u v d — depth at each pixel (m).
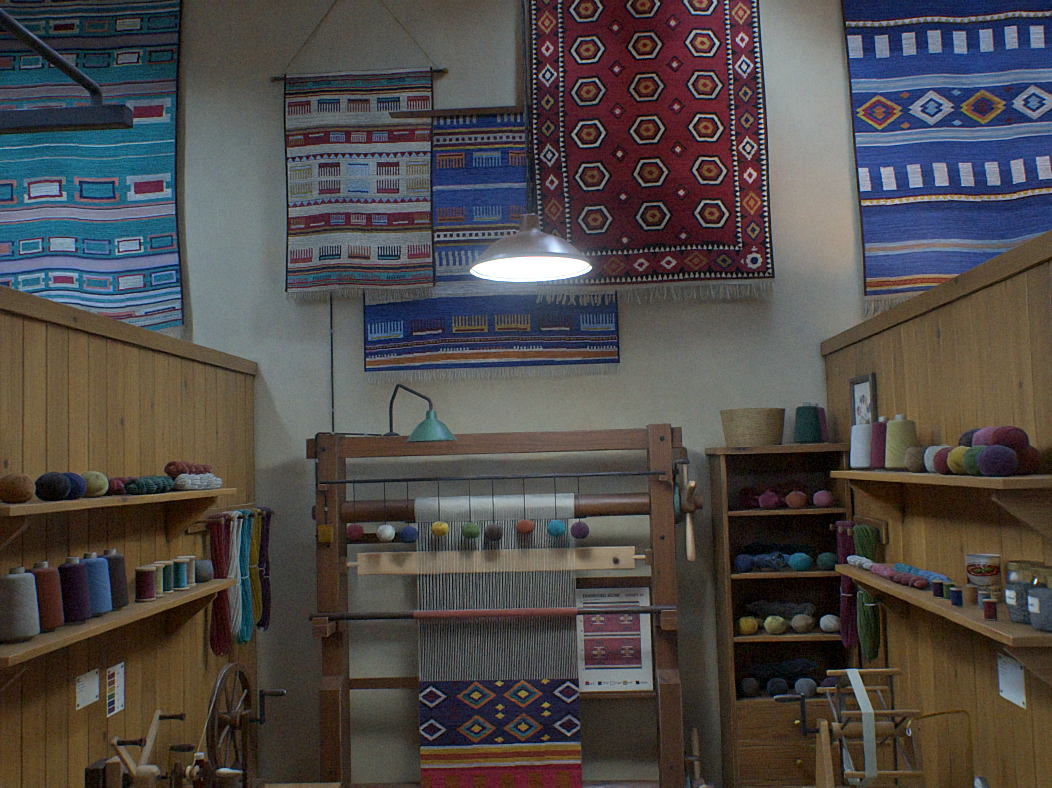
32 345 2.606
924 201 4.206
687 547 3.902
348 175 4.346
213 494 3.309
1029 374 2.329
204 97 4.465
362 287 4.313
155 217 4.388
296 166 4.381
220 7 4.488
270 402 4.363
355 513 4.006
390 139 4.367
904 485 3.255
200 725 3.648
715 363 4.272
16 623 2.271
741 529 4.203
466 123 4.365
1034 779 2.373
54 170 4.396
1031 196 4.190
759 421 3.936
